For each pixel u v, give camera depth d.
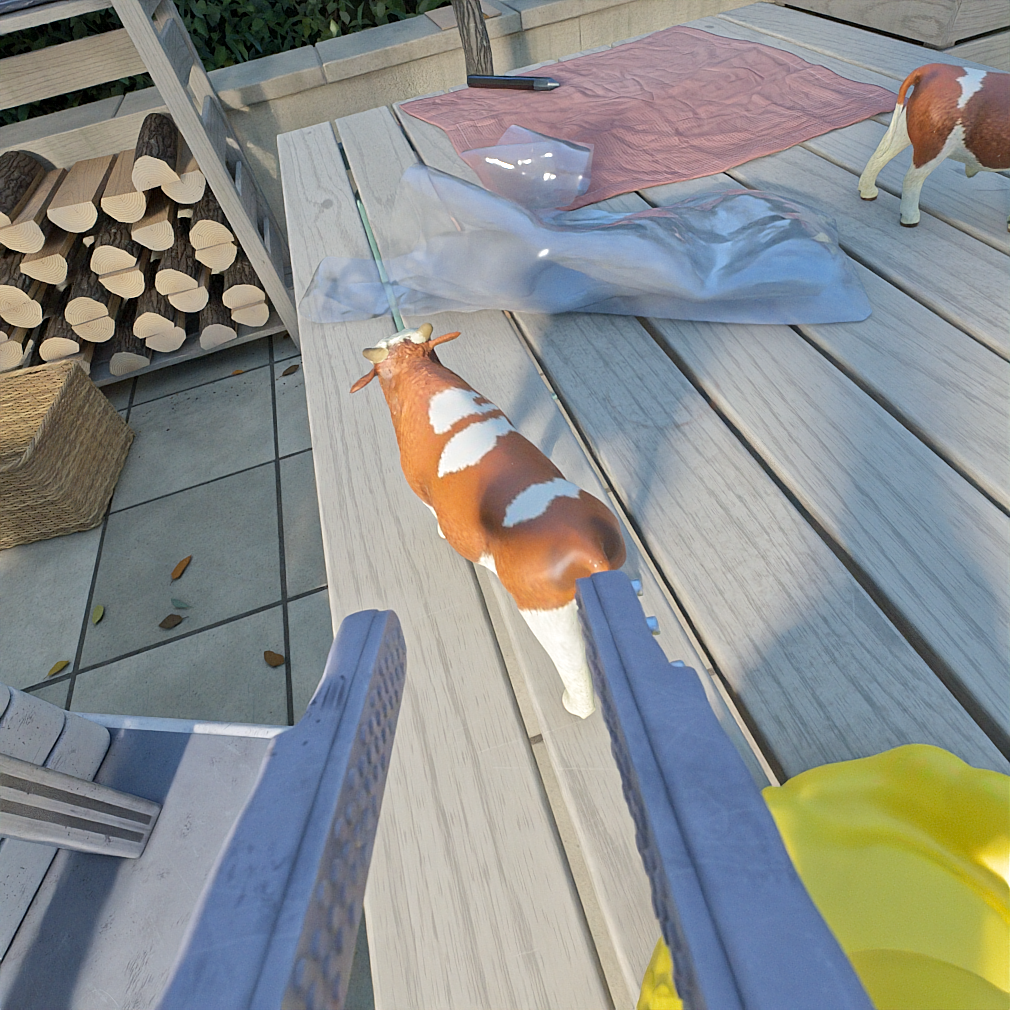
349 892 0.075
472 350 0.333
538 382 0.306
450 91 0.644
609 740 0.188
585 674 0.174
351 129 0.609
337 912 0.070
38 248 1.267
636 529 0.247
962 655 0.188
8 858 0.614
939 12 1.235
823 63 0.529
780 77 0.518
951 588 0.203
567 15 1.563
